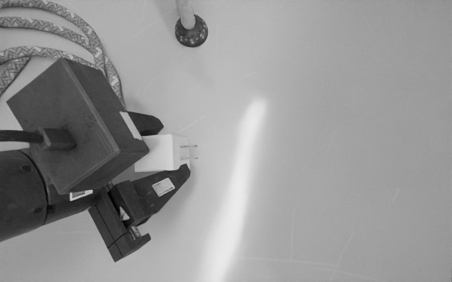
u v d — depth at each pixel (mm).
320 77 432
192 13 400
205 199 400
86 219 396
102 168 201
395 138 416
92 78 216
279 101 425
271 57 437
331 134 417
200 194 402
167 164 327
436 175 407
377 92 428
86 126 198
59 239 392
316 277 383
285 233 393
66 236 393
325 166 409
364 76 432
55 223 396
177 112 422
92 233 393
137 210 278
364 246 390
